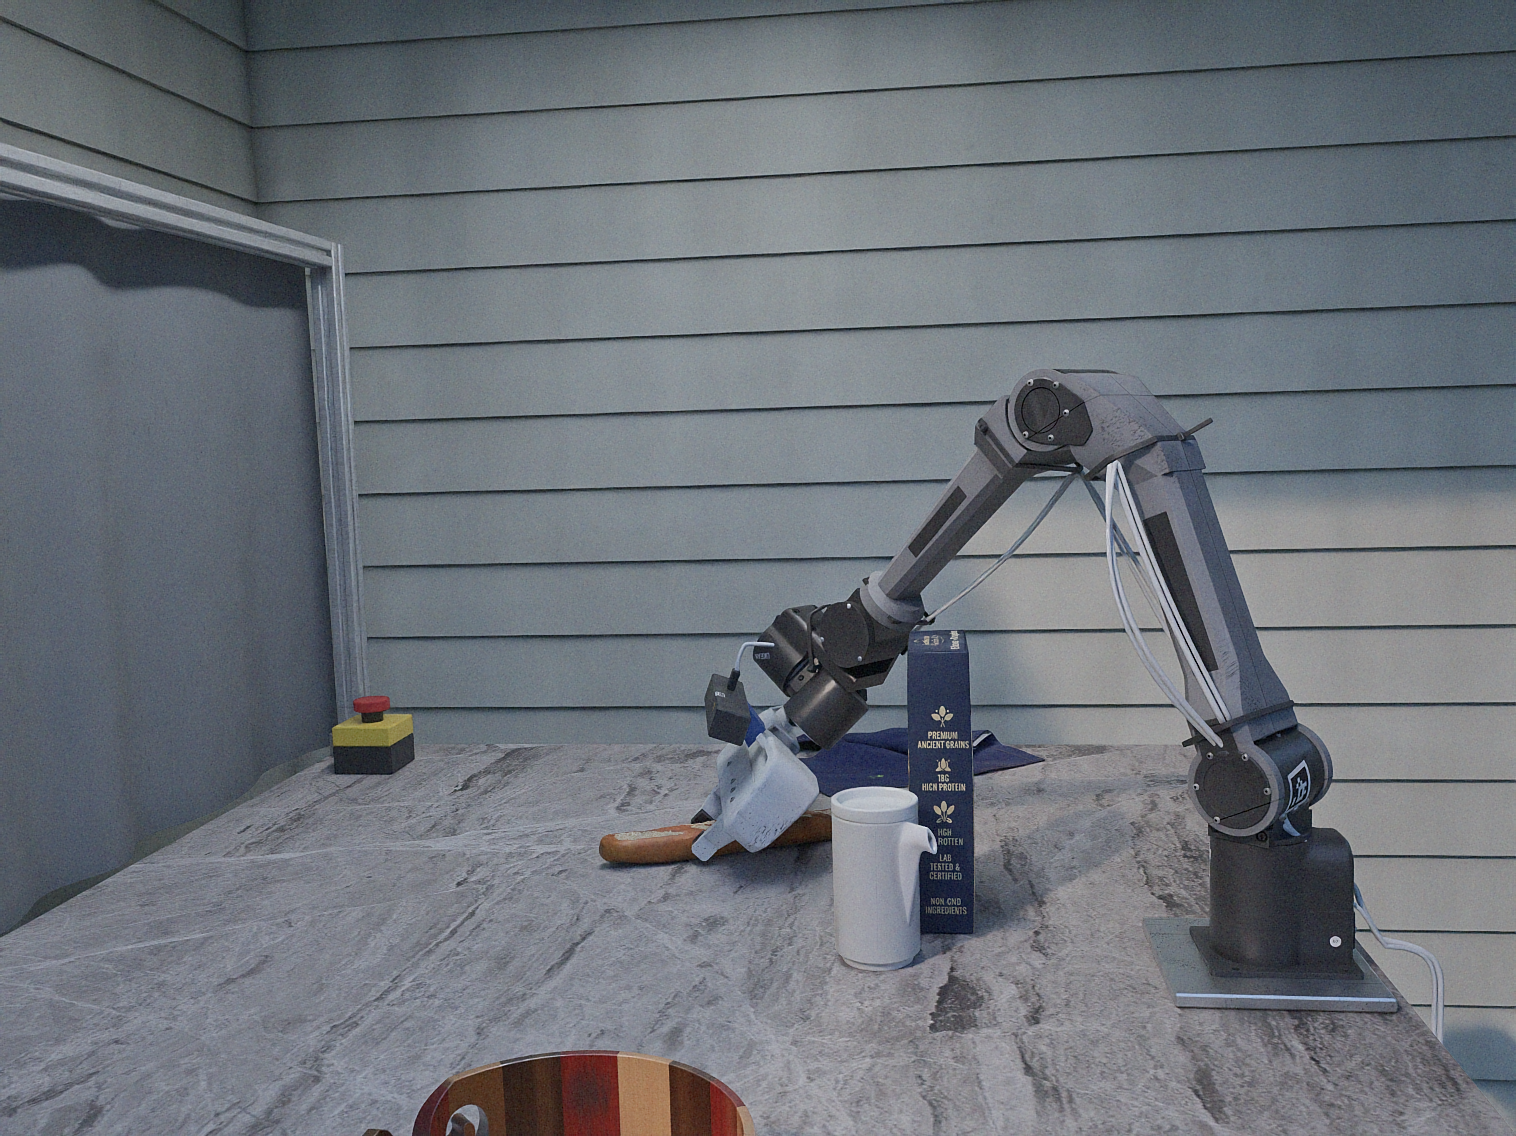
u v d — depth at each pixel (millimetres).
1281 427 1939
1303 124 1891
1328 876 861
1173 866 1106
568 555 2082
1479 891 1973
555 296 2047
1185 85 1909
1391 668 1955
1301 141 1892
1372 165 1890
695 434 2044
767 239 1996
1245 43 1889
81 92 1656
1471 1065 1997
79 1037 848
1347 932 864
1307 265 1912
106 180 1125
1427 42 1860
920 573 1065
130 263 1258
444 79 2032
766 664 1181
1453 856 1976
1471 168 1874
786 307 2004
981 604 2016
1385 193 1888
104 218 1219
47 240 1128
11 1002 905
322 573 1615
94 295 1192
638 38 1995
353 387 2099
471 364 2075
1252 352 1933
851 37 1956
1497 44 1849
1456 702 1953
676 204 2012
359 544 1607
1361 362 1915
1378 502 1934
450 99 2032
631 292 2033
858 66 1956
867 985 890
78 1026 864
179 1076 792
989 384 1980
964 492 1015
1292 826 875
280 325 1534
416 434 2098
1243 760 849
